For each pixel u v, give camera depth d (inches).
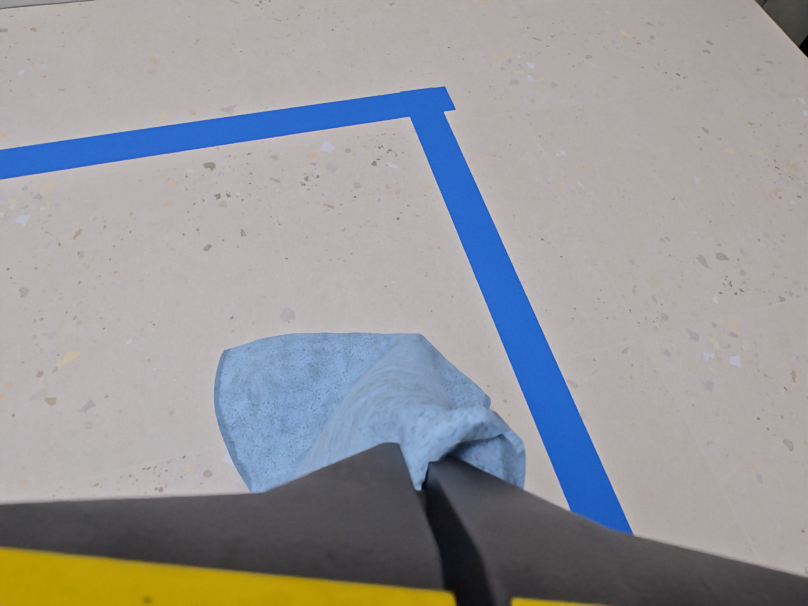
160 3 16.57
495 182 14.28
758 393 12.01
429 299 12.41
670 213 14.31
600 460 10.96
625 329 12.49
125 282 11.93
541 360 11.91
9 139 13.54
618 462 10.98
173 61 15.39
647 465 11.01
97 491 9.86
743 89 17.09
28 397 10.55
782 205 14.83
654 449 11.18
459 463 3.40
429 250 13.06
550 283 12.91
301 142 14.35
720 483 10.96
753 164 15.50
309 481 2.48
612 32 17.90
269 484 9.63
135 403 10.68
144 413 10.61
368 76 15.81
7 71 14.65
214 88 15.02
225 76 15.29
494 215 13.75
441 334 12.01
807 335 12.86
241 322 11.72
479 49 16.85
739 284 13.40
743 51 18.07
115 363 11.03
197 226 12.80
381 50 16.41
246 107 14.78
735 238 14.10
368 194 13.71
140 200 13.01
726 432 11.50
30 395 10.57
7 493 9.70
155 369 11.05
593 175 14.72
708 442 11.36
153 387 10.87
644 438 11.27
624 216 14.12
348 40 16.50
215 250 12.52
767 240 14.17
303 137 14.44
